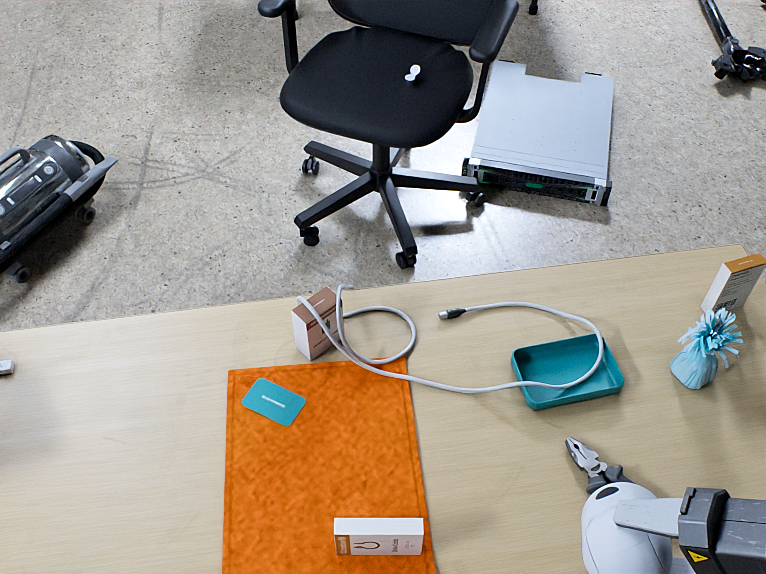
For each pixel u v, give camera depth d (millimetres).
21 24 3190
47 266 2308
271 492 1030
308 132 2710
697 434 1088
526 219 2430
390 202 2289
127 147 2663
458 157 2622
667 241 2368
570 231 2396
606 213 2447
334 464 1057
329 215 2443
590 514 655
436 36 2161
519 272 1286
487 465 1059
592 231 2396
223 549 979
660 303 1242
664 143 2671
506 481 1044
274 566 965
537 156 2493
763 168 2589
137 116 2775
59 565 968
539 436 1088
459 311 1217
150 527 1002
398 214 2267
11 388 1140
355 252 2341
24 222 2182
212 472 1053
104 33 3135
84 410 1116
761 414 1108
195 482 1043
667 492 1031
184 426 1099
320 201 2311
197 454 1071
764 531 524
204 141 2681
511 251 2342
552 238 2377
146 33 3130
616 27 3152
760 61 2888
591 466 1041
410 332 1206
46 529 999
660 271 1286
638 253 2336
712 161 2611
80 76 2940
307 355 1167
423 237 2380
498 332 1206
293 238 2379
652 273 1284
